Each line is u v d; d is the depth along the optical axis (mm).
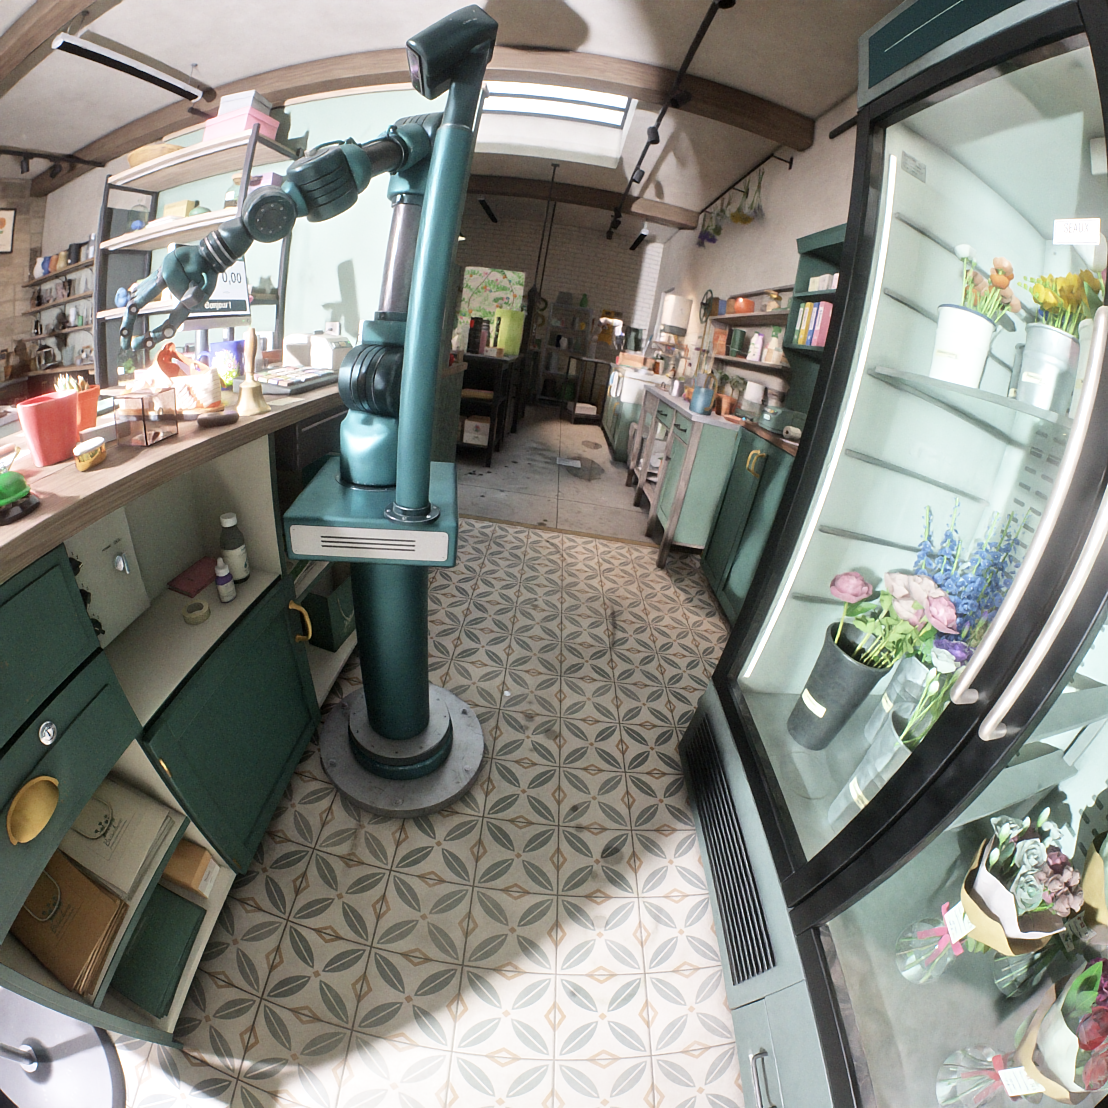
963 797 319
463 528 2504
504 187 4102
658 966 686
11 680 206
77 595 313
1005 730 290
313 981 526
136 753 438
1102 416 201
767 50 1195
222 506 798
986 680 337
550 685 1509
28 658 233
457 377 2133
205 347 900
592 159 3383
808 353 1785
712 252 3712
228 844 592
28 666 232
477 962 662
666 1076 445
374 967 598
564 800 1097
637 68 1632
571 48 1566
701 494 2270
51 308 2161
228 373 849
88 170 1578
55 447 356
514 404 4542
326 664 1252
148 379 569
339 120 1137
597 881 885
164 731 464
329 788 973
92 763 309
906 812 398
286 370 955
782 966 490
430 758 1041
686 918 799
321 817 891
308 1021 444
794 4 797
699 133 2354
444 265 506
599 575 2273
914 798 397
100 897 288
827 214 1749
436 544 676
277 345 1521
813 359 1879
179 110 1470
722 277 3425
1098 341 172
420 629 930
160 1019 267
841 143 1484
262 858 737
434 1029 506
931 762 387
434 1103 360
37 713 240
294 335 1101
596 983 647
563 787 1136
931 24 220
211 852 583
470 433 3521
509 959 680
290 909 653
